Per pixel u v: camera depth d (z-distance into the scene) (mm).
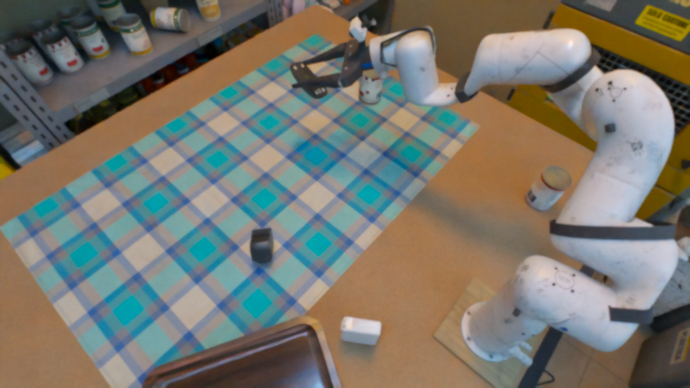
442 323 802
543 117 1455
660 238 490
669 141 476
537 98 1421
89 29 1135
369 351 772
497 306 651
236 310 808
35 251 865
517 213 979
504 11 1879
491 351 751
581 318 520
